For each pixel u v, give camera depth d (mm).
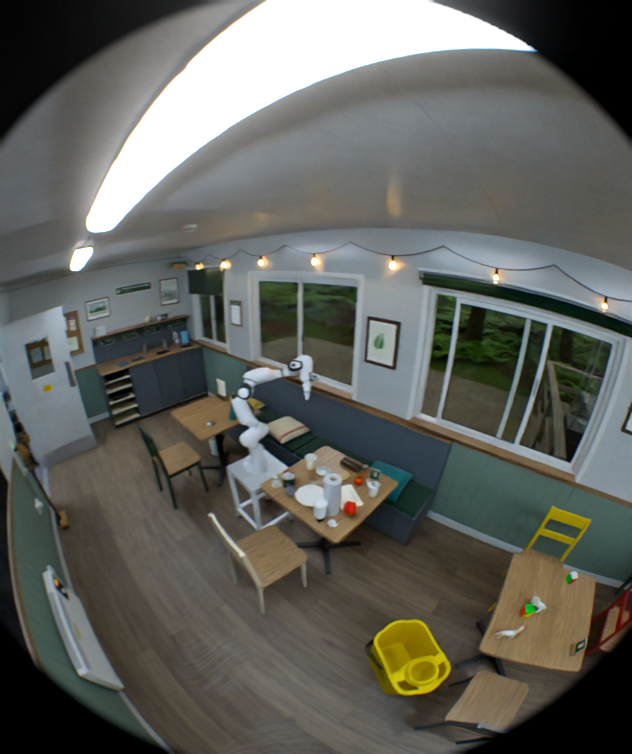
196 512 2474
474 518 2128
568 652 501
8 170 195
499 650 705
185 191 842
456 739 486
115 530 2066
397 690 791
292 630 1477
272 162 652
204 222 1608
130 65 128
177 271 4272
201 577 1819
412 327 2101
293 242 2609
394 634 1255
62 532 1823
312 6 70
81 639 743
